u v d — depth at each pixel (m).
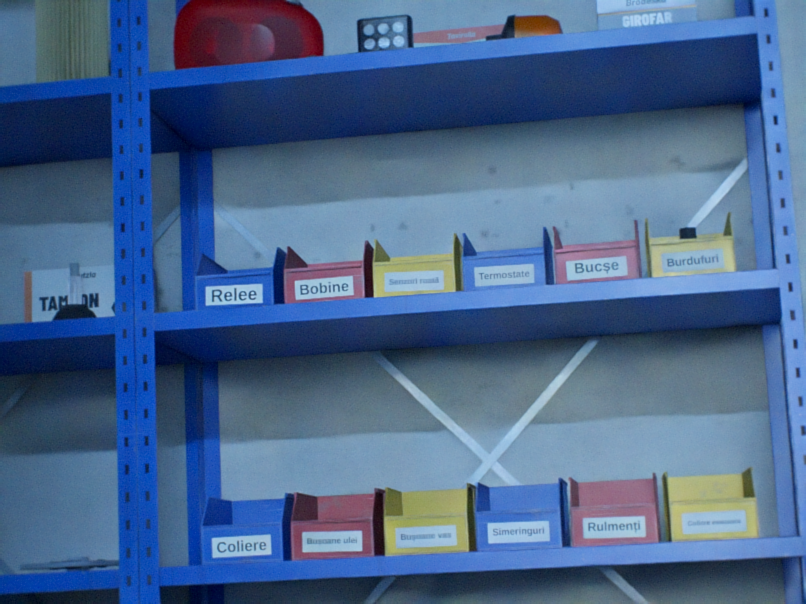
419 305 2.882
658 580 3.193
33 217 3.516
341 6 3.488
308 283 2.958
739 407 3.223
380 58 2.968
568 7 3.411
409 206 3.393
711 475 3.019
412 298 2.886
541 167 3.364
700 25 2.888
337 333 3.077
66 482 3.408
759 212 3.263
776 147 2.829
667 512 2.901
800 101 3.304
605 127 3.357
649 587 3.193
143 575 2.876
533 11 3.421
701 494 3.016
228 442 3.370
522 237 3.346
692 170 3.315
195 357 3.309
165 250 3.459
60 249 3.495
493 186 3.373
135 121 3.018
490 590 3.239
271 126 3.310
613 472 3.240
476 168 3.385
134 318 2.961
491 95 3.167
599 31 2.914
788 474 3.172
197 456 3.322
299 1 3.505
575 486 2.982
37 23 3.256
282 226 3.428
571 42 2.919
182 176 3.462
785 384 3.178
